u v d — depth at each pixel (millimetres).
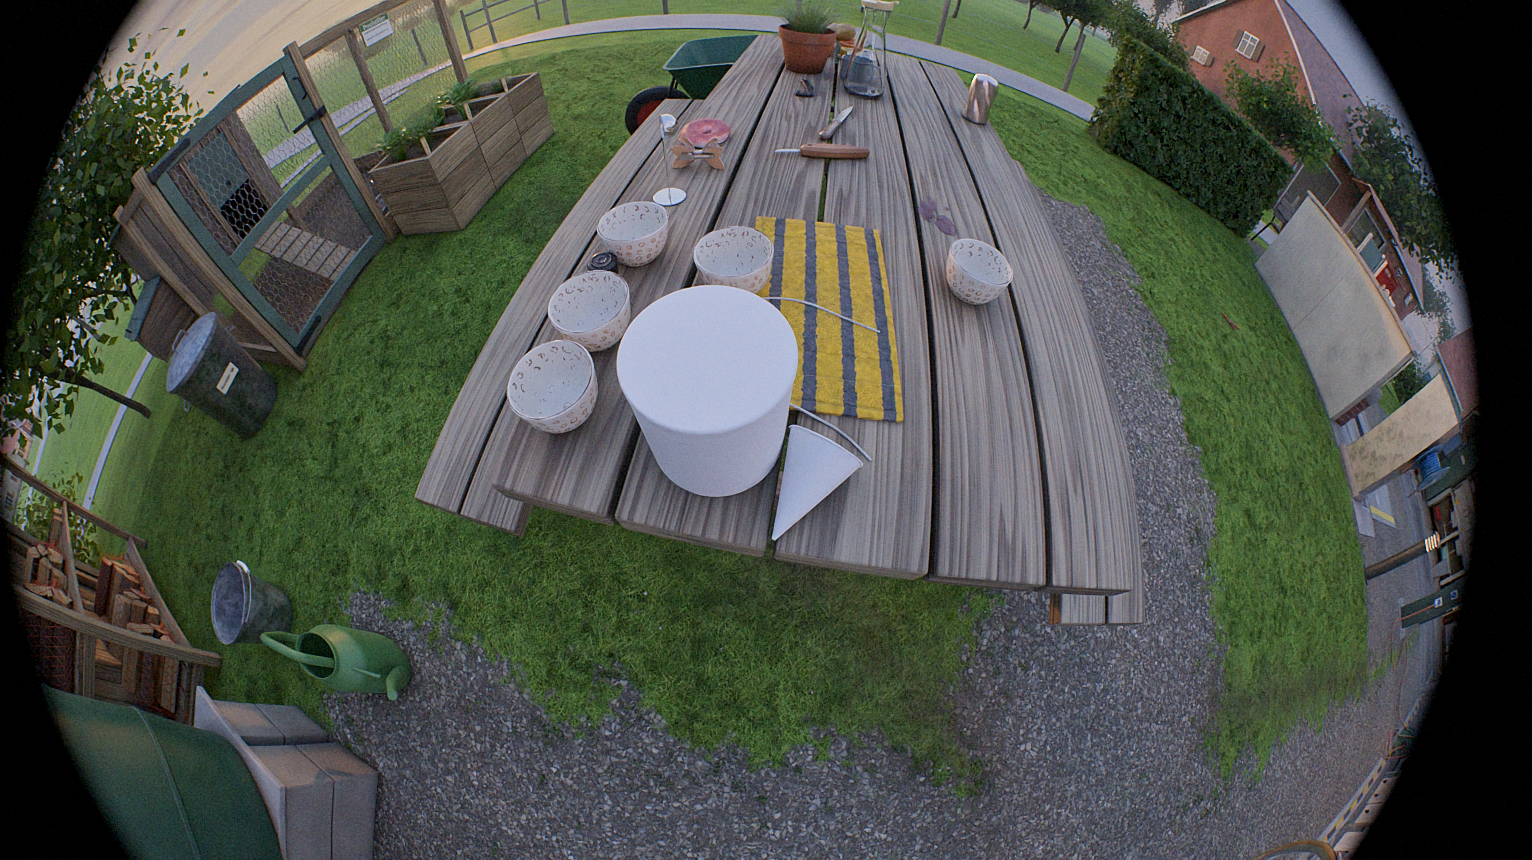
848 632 1026
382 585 1029
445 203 1607
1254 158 1702
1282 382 1501
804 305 502
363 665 743
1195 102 1724
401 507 1146
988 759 845
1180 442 1272
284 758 512
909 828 775
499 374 825
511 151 1905
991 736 873
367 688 751
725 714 935
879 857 740
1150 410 1339
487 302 1524
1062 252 1060
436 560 1079
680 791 840
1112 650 944
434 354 1415
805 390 450
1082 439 432
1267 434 1296
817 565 402
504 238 1709
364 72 1569
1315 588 864
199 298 1057
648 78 2644
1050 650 969
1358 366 1009
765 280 479
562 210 1784
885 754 878
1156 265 1840
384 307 1551
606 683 961
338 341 1475
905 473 414
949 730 895
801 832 788
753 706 945
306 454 1218
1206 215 2508
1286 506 1089
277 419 1290
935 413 458
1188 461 1231
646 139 1264
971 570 369
